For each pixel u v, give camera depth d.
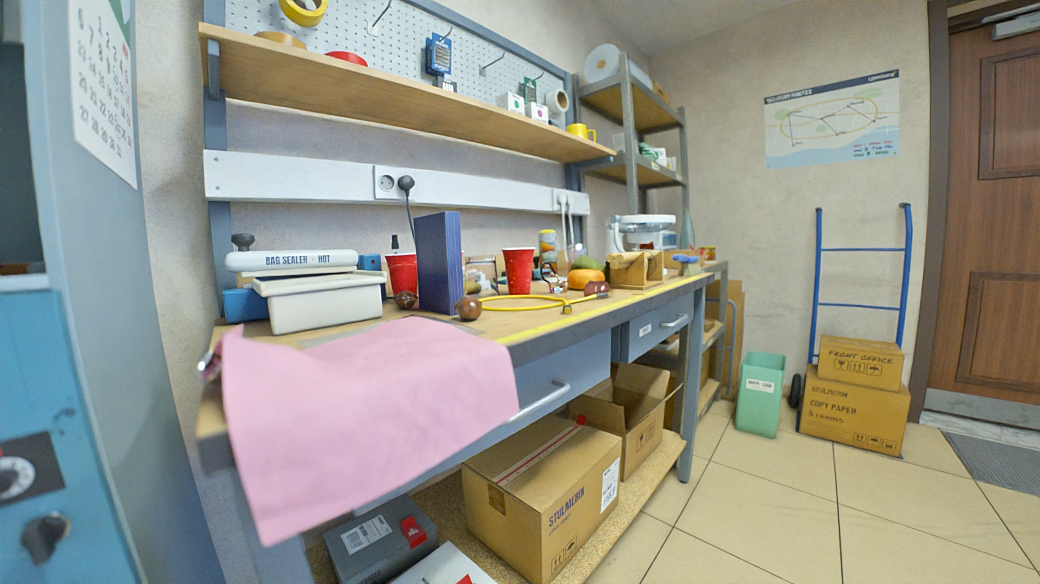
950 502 0.889
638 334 0.740
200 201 0.603
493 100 1.114
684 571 0.820
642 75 1.474
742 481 1.148
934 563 0.714
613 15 1.714
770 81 1.648
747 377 1.449
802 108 1.561
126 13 0.427
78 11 0.269
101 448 0.253
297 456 0.216
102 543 0.240
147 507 0.323
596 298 0.676
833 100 1.458
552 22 1.382
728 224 1.930
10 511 0.201
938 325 1.370
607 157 1.300
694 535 0.937
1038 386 1.133
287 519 0.208
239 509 0.218
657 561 0.863
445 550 0.680
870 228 1.423
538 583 0.638
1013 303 1.173
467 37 1.016
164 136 0.549
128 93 0.445
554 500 0.643
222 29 0.423
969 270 1.273
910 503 0.915
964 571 0.678
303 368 0.262
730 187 1.893
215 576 0.547
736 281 1.829
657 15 1.698
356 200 0.741
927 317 1.287
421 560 0.653
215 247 0.586
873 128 1.361
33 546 0.197
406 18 0.859
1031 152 1.088
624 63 1.250
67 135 0.253
